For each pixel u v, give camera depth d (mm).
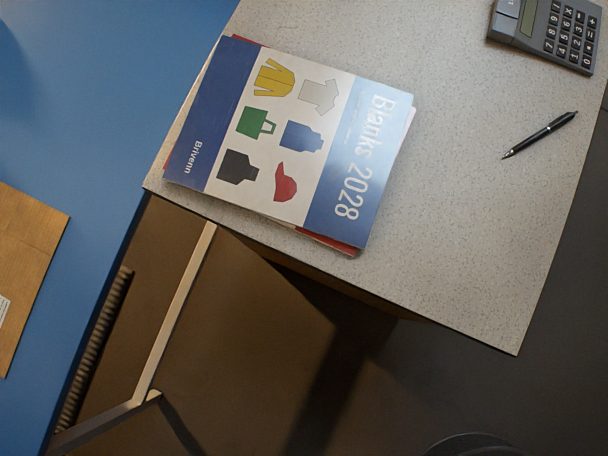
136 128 859
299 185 673
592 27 720
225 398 1566
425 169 700
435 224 688
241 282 1623
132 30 889
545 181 696
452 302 671
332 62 726
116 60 880
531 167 699
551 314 1595
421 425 1546
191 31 887
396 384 1568
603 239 1631
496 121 710
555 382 1559
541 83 719
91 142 856
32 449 772
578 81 720
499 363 1573
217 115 690
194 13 893
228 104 692
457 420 1546
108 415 1157
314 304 1610
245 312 1608
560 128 708
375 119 687
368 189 672
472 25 734
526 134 707
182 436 1546
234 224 690
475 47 729
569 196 692
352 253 671
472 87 718
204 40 883
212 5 895
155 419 1555
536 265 677
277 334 1596
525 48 718
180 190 699
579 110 712
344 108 690
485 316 667
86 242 828
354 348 1587
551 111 712
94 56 882
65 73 878
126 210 836
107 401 1564
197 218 1657
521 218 688
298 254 683
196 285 1623
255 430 1549
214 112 691
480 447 1331
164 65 877
